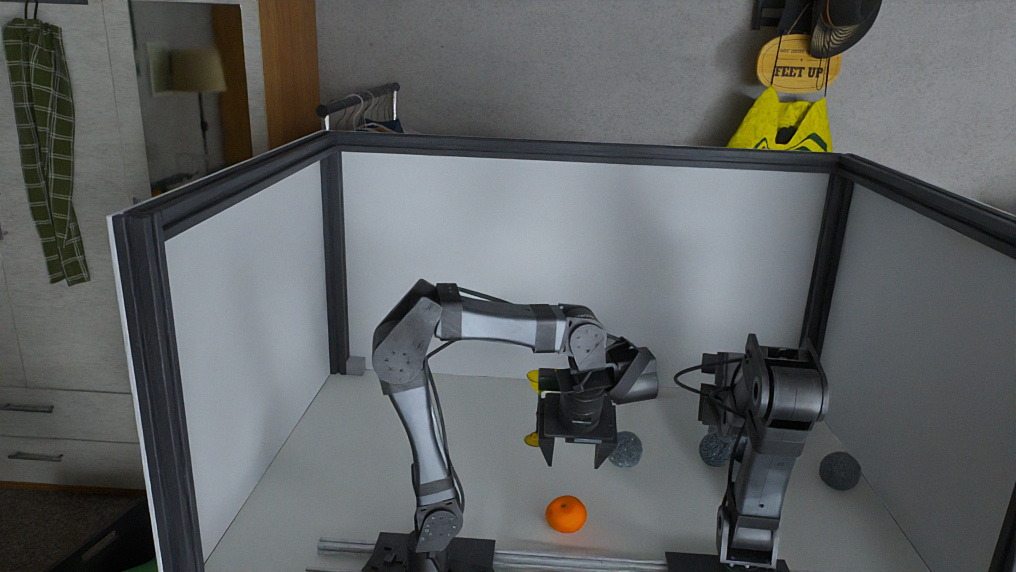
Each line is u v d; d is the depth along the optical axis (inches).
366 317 70.79
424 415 38.90
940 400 47.33
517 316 38.13
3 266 96.38
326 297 68.71
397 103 109.31
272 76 89.63
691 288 67.87
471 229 67.29
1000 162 107.43
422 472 40.03
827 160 61.84
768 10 102.42
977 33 101.95
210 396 45.26
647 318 69.10
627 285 68.15
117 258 34.55
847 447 60.90
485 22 104.93
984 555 41.93
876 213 57.87
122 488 109.01
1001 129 105.92
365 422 62.80
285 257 57.18
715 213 65.46
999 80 103.79
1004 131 105.99
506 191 65.94
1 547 97.65
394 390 38.14
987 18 101.26
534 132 109.63
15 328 99.20
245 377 50.56
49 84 85.32
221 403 46.91
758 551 42.25
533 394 68.81
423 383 38.28
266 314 53.83
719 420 48.11
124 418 102.83
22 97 85.74
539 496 53.59
